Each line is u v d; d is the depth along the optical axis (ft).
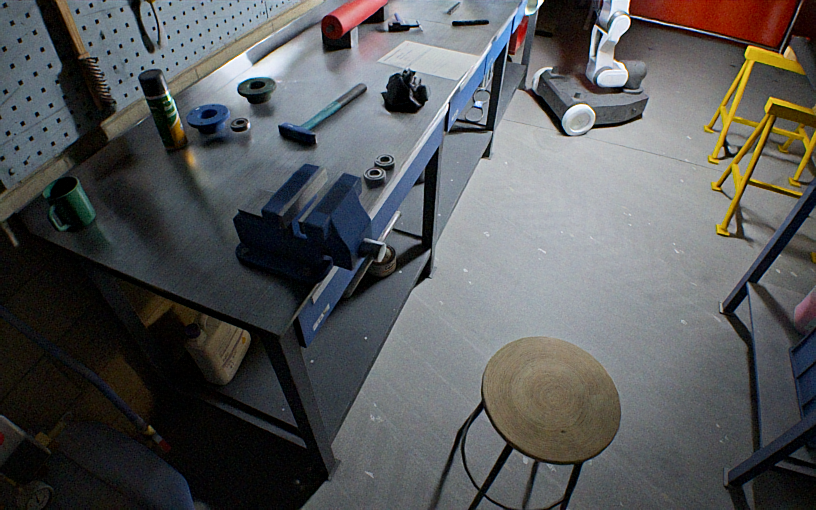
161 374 4.724
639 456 4.982
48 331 3.593
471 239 7.348
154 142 3.968
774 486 4.656
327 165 3.714
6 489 2.623
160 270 2.932
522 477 4.858
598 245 7.265
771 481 4.697
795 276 6.816
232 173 3.641
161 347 4.999
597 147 9.175
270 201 2.591
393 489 4.779
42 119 3.006
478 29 5.741
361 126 4.120
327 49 5.290
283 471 4.893
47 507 2.508
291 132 3.934
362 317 5.559
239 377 5.001
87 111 3.327
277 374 3.320
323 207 2.556
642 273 6.861
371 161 3.753
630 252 7.162
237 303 2.754
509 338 6.073
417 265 6.144
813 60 6.828
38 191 3.203
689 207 7.932
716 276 6.819
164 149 3.888
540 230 7.496
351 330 5.430
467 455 5.027
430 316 6.312
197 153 3.838
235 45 4.720
